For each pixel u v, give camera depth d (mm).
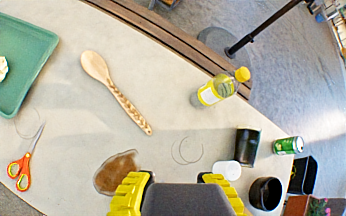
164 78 524
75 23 458
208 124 542
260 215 537
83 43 455
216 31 1567
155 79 512
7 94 337
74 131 396
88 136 406
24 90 346
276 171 612
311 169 1337
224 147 544
